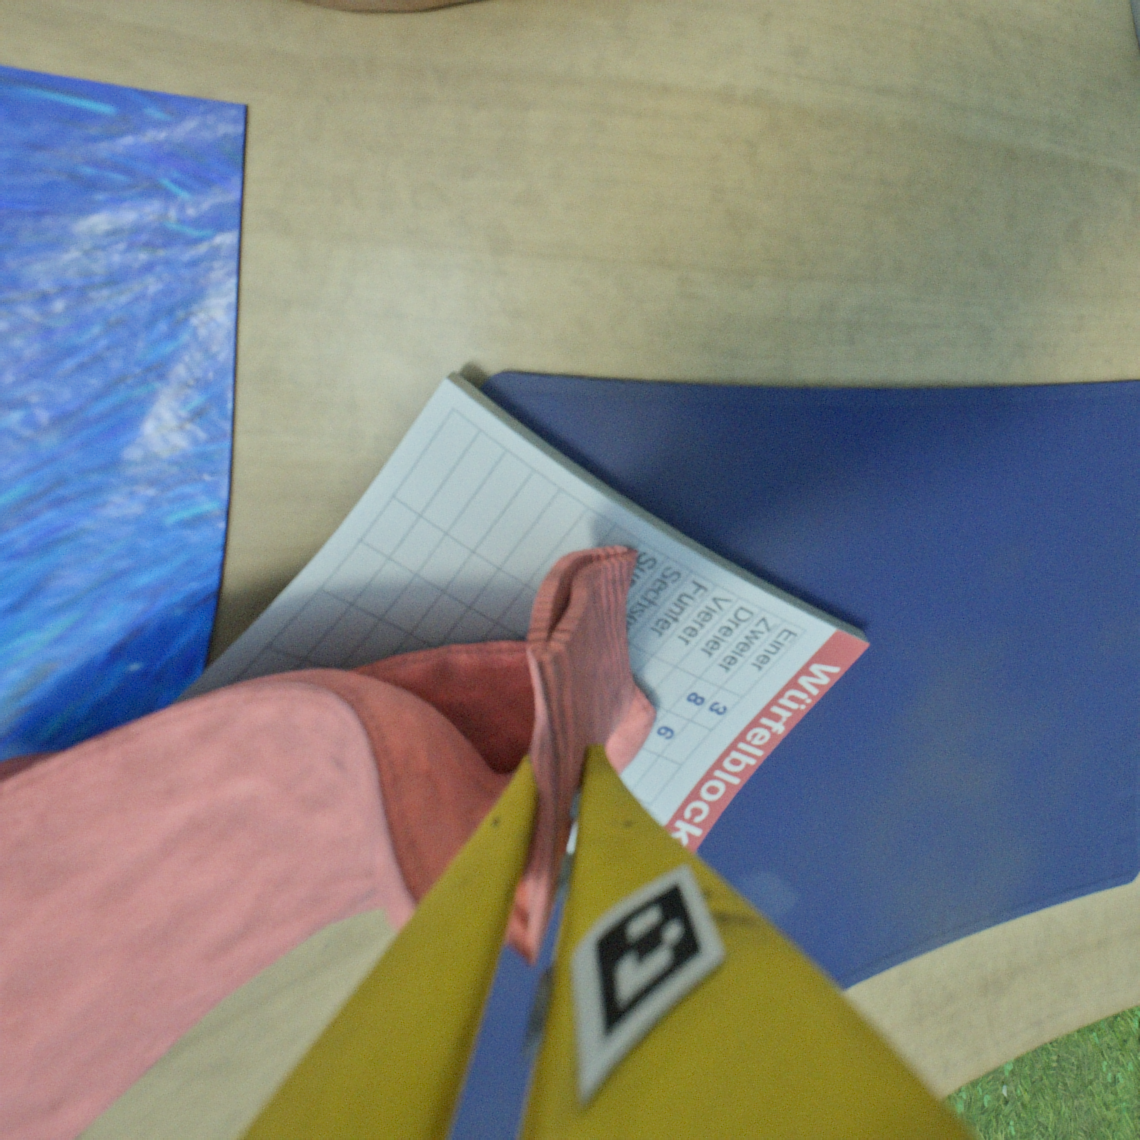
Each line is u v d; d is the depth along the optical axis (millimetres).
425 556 118
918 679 166
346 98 117
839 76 150
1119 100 176
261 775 94
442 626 119
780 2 145
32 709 110
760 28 144
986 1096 1060
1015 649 177
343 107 117
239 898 99
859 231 154
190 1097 124
